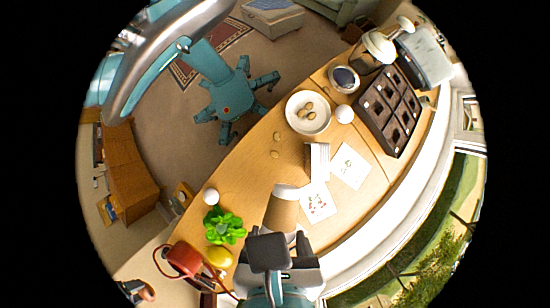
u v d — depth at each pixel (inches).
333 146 11.32
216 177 12.09
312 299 3.40
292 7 20.76
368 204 12.11
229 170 11.93
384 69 7.92
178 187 41.95
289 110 10.58
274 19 22.97
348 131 11.06
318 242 12.96
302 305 2.26
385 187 11.77
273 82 32.09
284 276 3.81
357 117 10.82
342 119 9.71
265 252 2.34
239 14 32.39
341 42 34.59
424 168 10.44
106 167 16.11
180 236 13.86
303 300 2.50
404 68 8.33
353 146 11.25
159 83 38.43
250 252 2.33
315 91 10.62
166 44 3.46
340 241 12.65
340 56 9.82
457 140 6.12
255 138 11.42
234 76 29.02
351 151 11.24
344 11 18.94
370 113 9.03
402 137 9.15
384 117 9.06
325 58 36.55
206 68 20.11
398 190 10.99
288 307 2.12
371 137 11.04
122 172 23.37
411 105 8.99
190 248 13.28
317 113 10.67
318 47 35.78
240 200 12.36
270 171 11.82
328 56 36.32
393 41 7.07
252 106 30.71
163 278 11.05
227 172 11.97
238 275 3.51
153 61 3.85
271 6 20.47
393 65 7.86
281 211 7.60
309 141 11.33
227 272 14.59
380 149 11.18
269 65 37.81
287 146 11.45
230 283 15.27
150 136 42.72
